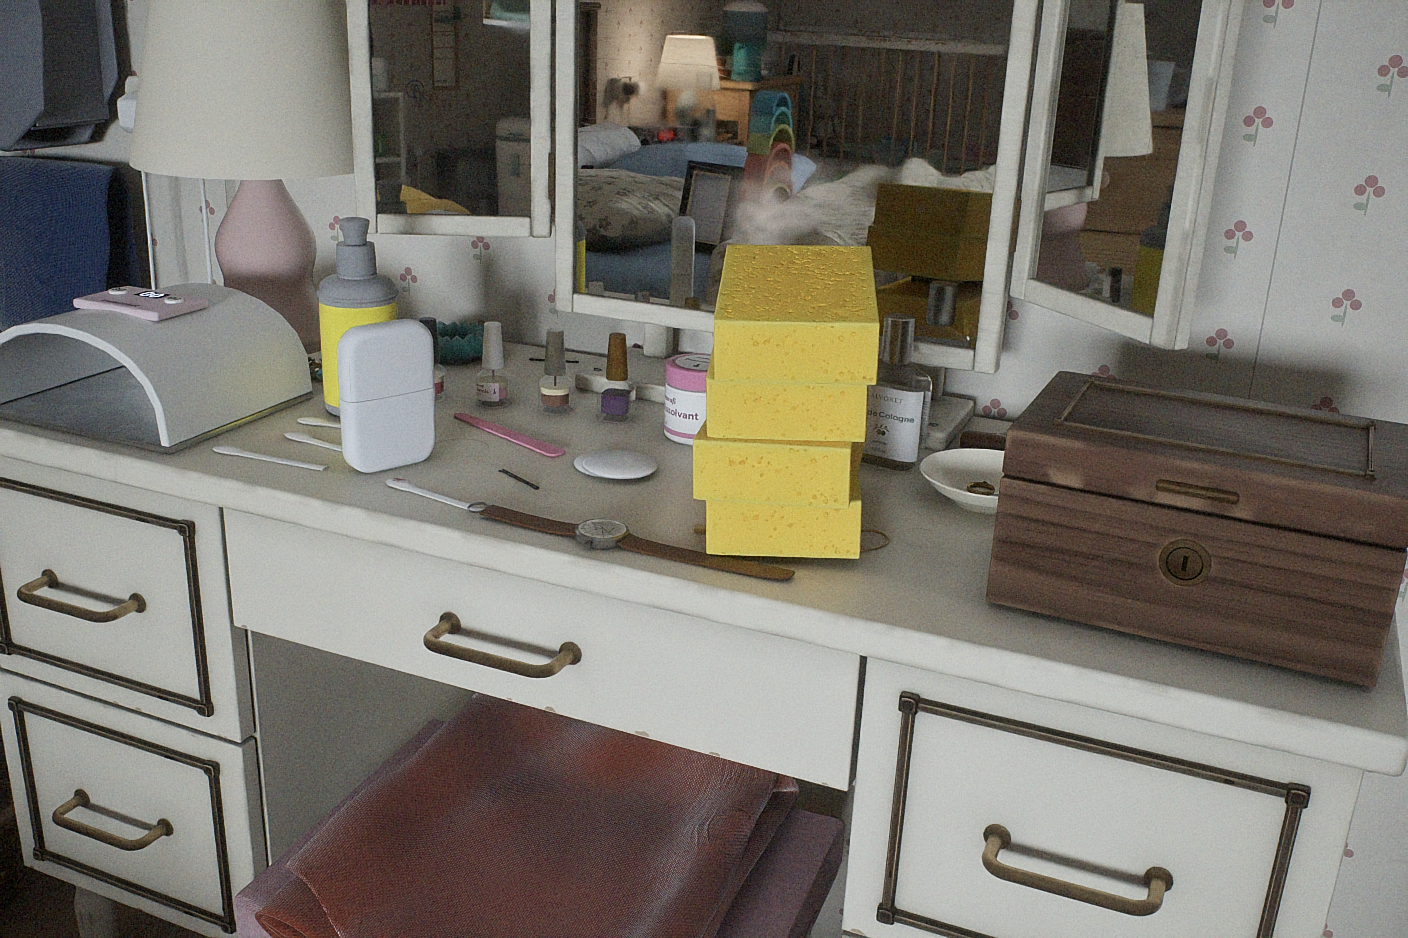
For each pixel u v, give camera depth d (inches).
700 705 34.82
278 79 45.51
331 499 37.29
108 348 39.66
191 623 41.58
